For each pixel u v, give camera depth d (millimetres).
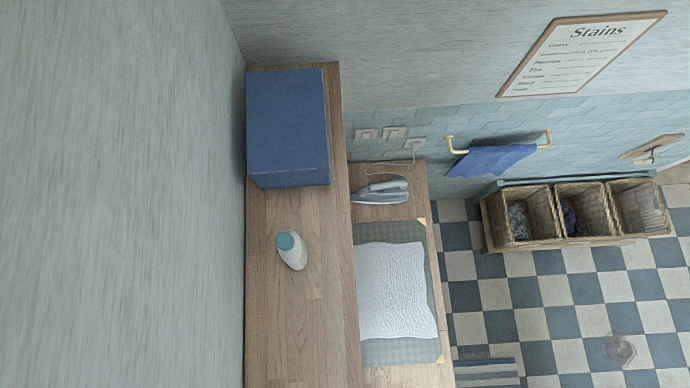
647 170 2303
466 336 2428
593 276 2532
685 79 1283
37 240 280
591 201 2327
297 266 774
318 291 843
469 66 1115
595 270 2543
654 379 2361
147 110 459
